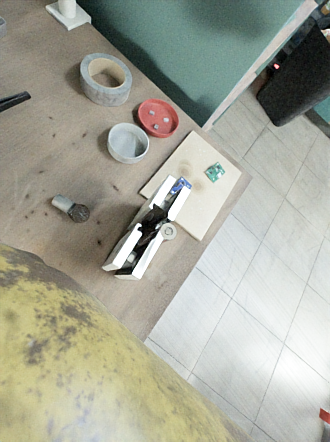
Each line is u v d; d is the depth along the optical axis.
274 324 1.184
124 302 0.258
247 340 1.108
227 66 0.333
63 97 0.301
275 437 1.026
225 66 0.335
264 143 1.540
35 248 0.243
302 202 1.511
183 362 0.978
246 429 0.992
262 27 0.277
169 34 0.350
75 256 0.254
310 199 1.547
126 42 0.406
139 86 0.350
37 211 0.253
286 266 1.316
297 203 1.492
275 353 1.140
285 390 1.105
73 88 0.310
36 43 0.310
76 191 0.274
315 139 1.760
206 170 0.342
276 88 1.488
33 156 0.268
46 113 0.287
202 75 0.366
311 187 1.585
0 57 0.287
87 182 0.282
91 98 0.311
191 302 1.064
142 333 0.256
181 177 0.320
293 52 1.328
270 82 1.504
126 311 0.257
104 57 0.311
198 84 0.382
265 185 1.435
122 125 0.304
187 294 1.068
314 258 1.410
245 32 0.291
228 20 0.292
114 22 0.392
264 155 1.507
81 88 0.314
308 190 1.565
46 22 0.324
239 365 1.060
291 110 1.476
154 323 0.263
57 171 0.273
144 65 0.419
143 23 0.362
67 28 0.330
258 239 1.299
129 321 0.255
